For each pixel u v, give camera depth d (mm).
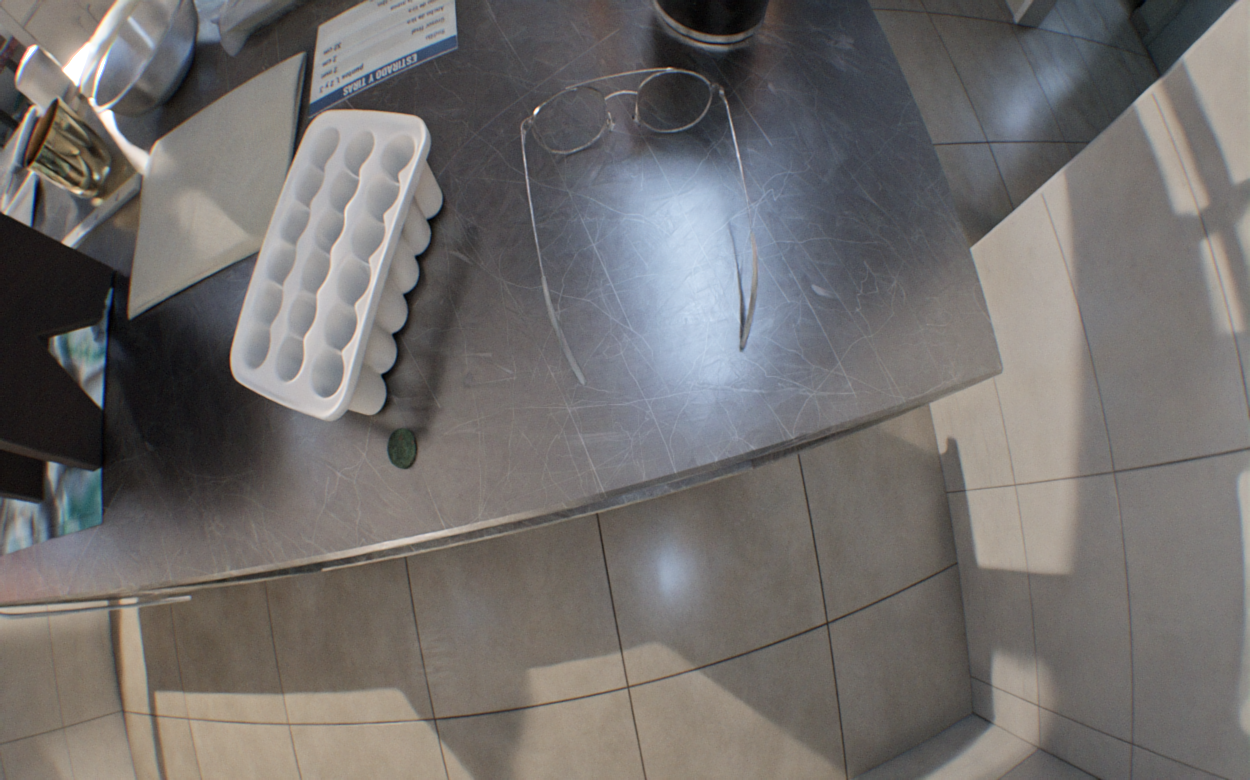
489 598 1105
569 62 332
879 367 292
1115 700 541
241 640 1077
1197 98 299
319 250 253
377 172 255
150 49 346
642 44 334
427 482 285
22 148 368
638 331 298
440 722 1053
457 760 1037
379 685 1067
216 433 291
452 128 325
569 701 1064
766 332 297
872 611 1083
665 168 316
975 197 1265
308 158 259
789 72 330
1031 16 1359
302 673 1067
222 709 1039
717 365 294
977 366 292
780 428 287
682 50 333
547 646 1086
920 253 305
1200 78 285
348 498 283
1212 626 349
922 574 1093
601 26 338
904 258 304
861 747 1026
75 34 953
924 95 1327
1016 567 853
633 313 300
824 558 1108
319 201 253
